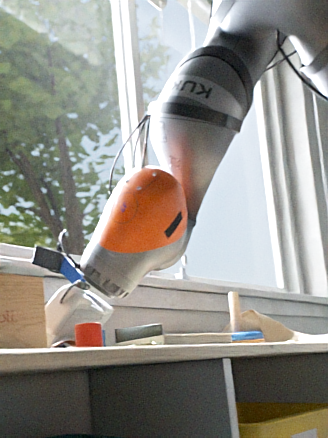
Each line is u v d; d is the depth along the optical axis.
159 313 1.137
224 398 0.643
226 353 0.637
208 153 0.683
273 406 1.056
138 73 1.396
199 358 0.598
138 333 0.912
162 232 0.661
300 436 0.825
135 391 0.780
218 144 0.676
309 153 1.942
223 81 0.652
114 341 1.016
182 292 1.195
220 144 0.678
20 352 0.414
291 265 1.931
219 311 1.302
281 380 1.113
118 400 0.812
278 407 1.047
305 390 1.068
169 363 0.722
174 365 0.714
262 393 1.149
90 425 0.867
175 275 1.406
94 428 0.862
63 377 0.842
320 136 2.051
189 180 0.731
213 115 0.650
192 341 0.701
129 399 0.791
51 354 0.436
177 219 0.664
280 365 1.115
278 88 2.053
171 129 0.676
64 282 0.930
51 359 0.435
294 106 2.000
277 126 2.006
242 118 0.697
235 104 0.666
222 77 0.652
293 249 1.928
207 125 0.656
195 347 0.593
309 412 0.833
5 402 0.755
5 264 0.523
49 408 0.811
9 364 0.404
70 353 0.451
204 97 0.650
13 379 0.771
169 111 0.667
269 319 1.010
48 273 0.885
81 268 0.704
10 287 0.548
